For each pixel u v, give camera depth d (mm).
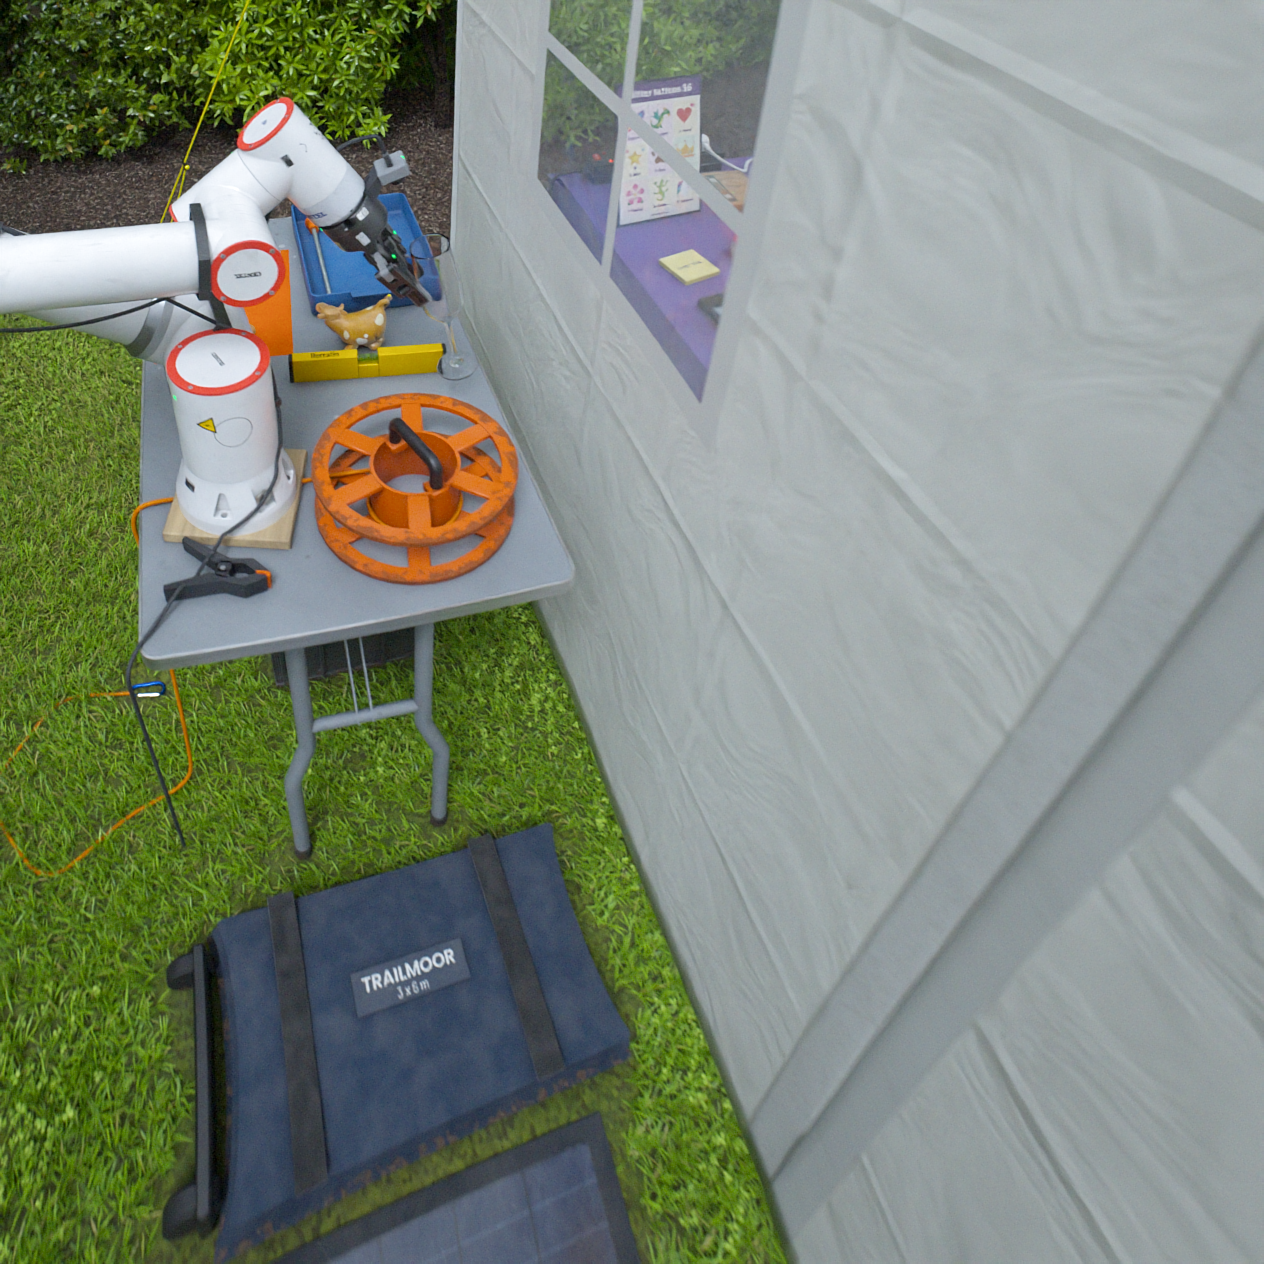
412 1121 976
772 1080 882
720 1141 1010
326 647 1554
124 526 1897
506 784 1418
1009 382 540
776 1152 889
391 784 1407
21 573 1753
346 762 1451
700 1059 1071
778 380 806
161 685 1557
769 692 844
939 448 606
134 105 3147
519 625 1699
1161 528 439
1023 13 507
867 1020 714
